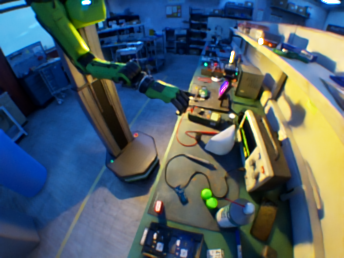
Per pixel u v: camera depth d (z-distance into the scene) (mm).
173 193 429
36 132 1715
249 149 442
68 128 1758
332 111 110
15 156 791
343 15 1309
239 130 568
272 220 323
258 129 422
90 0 321
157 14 3659
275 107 626
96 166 1313
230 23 2088
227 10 3042
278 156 323
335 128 103
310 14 1986
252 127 440
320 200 254
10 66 1459
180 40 3855
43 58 2150
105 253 735
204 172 481
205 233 332
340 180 203
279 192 394
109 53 3426
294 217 302
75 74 558
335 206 193
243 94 830
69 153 1425
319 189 272
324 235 189
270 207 355
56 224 828
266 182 341
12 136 1412
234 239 309
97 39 580
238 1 2739
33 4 193
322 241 183
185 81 2647
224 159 517
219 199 405
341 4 1153
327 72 245
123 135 1102
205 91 835
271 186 362
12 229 489
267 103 706
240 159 514
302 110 432
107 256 720
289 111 533
